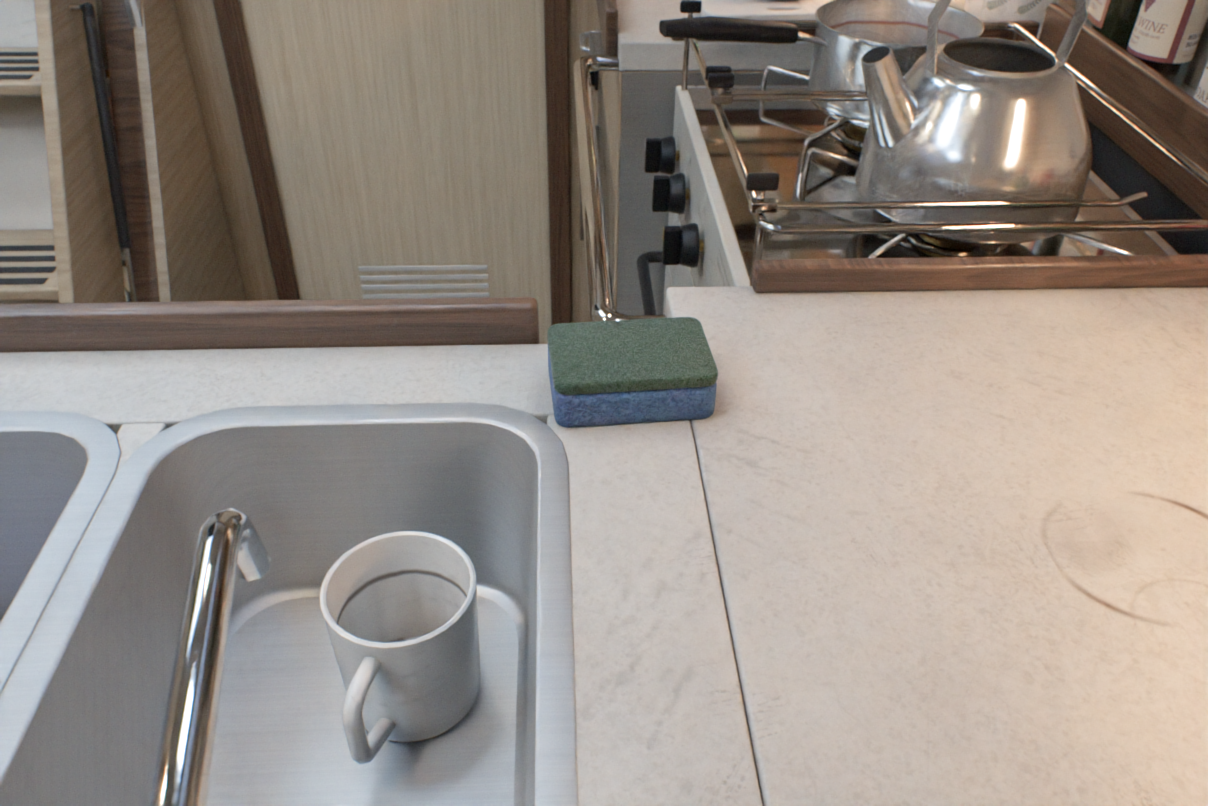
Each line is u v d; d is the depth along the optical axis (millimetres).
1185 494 532
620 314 702
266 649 598
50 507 590
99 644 466
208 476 572
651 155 1121
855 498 525
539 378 606
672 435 564
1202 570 488
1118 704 424
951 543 499
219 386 594
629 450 553
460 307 620
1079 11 766
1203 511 522
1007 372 620
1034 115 733
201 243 1763
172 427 560
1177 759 403
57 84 1392
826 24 1030
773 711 418
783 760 400
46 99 1390
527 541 591
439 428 574
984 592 474
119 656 484
